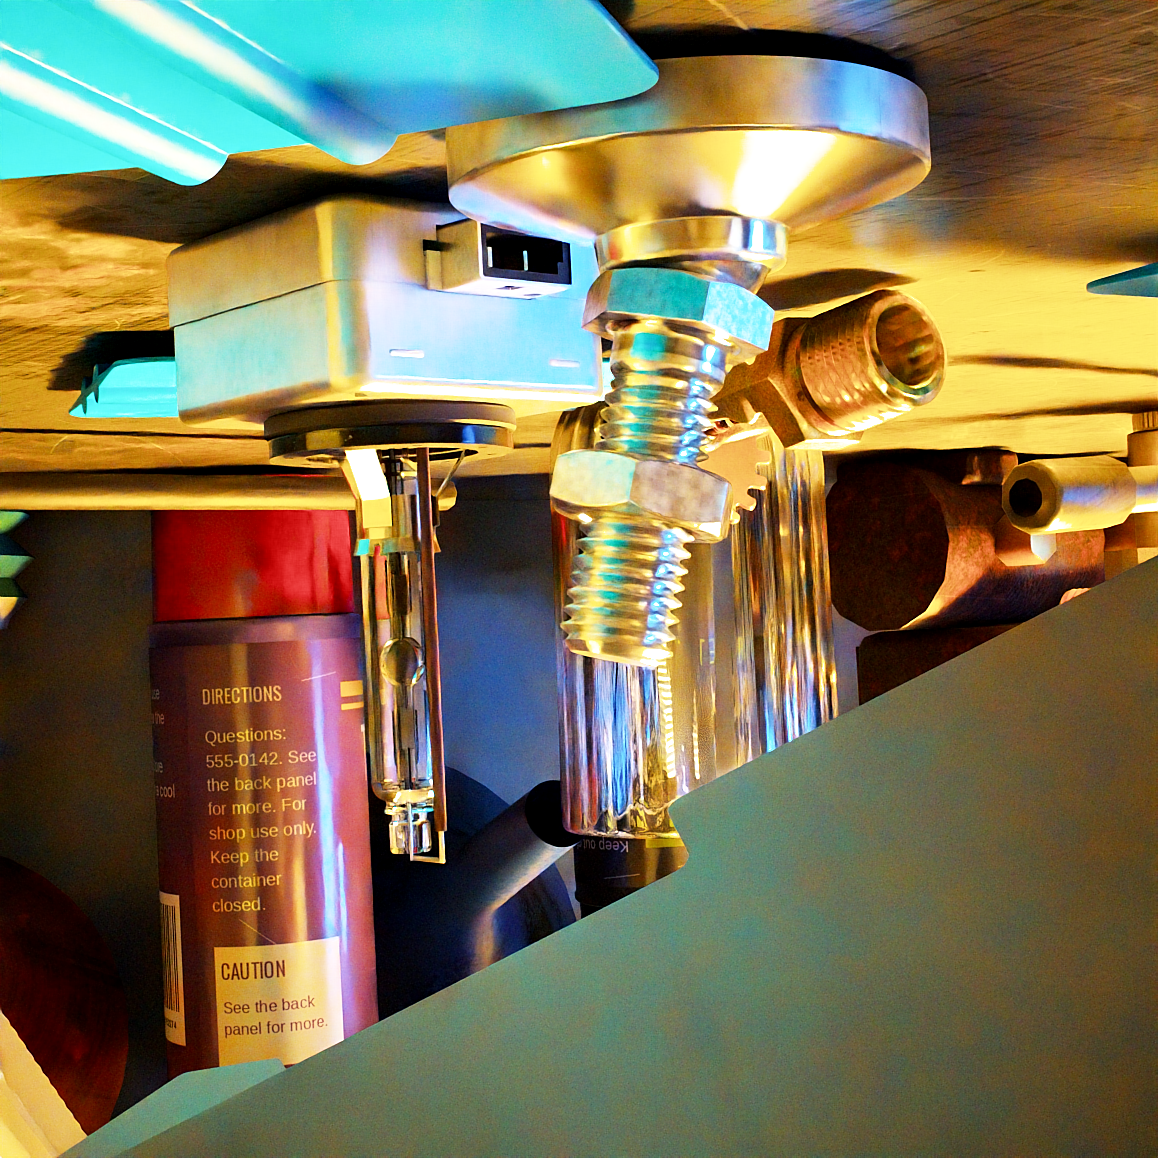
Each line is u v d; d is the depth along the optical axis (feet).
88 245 0.860
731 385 1.113
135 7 0.465
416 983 2.216
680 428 0.659
